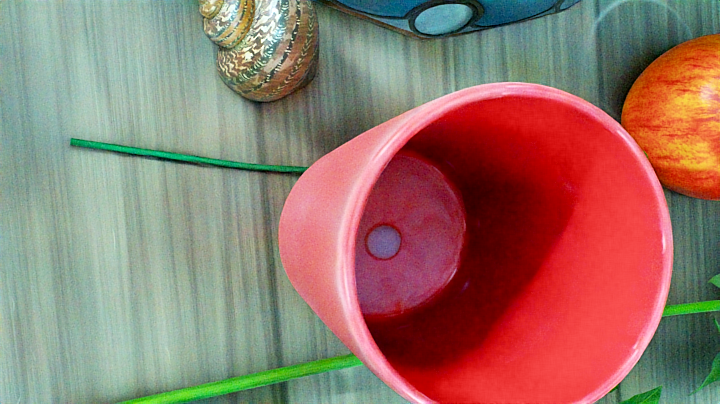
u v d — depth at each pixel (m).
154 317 0.286
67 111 0.272
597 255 0.272
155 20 0.282
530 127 0.258
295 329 0.307
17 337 0.268
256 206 0.299
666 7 0.373
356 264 0.307
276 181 0.302
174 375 0.290
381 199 0.310
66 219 0.273
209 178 0.292
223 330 0.296
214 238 0.293
